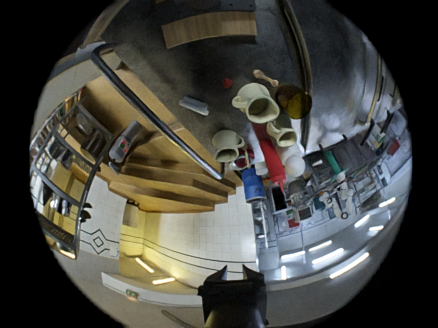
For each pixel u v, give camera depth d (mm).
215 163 1778
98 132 829
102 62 56
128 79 689
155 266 1992
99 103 749
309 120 272
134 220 2037
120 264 1172
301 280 944
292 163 302
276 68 181
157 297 648
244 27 100
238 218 1997
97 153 834
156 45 120
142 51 120
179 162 1723
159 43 118
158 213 3212
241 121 321
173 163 1706
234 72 201
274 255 2738
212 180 1924
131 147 1565
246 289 60
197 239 2103
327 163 1714
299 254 2869
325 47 69
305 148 387
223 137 321
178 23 83
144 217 3418
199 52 157
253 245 1548
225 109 287
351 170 1020
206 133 357
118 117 1042
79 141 699
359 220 1903
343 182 879
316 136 316
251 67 188
